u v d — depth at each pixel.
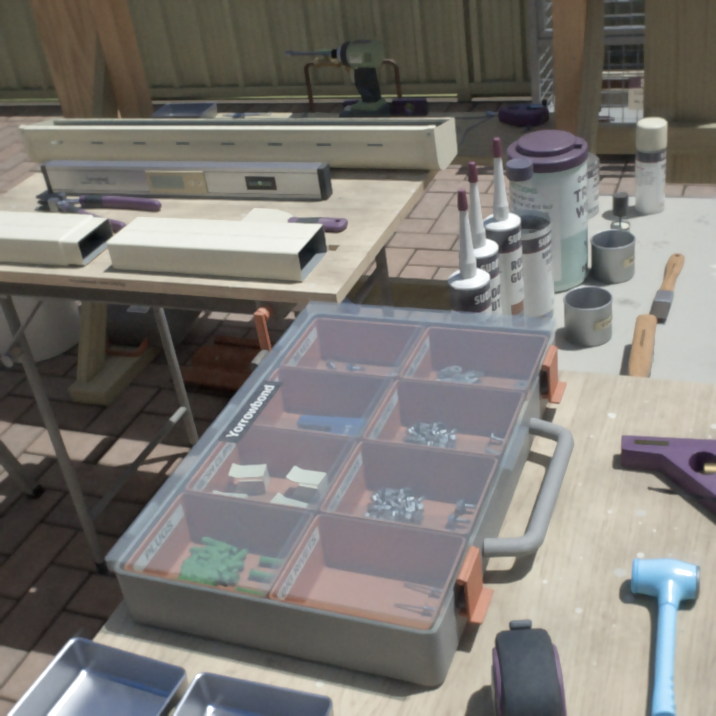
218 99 5.149
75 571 2.215
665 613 0.743
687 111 2.362
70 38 2.880
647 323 1.370
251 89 4.927
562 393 0.980
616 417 0.984
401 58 4.593
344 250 1.571
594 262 1.571
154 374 2.887
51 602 2.142
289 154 1.857
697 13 2.238
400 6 4.459
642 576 0.771
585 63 2.265
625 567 0.814
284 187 1.767
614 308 1.507
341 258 1.547
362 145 1.791
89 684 0.780
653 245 1.660
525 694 0.639
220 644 0.802
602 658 0.740
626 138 2.414
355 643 0.738
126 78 2.758
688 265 1.587
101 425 2.699
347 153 1.811
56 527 2.356
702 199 1.782
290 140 1.840
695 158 2.415
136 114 2.811
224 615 0.779
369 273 3.244
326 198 1.748
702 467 0.900
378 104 2.489
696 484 0.861
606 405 1.003
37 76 5.400
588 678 0.727
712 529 0.837
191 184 1.827
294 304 1.573
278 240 1.515
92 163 1.900
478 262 1.252
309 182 1.743
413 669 0.730
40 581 2.203
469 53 4.465
